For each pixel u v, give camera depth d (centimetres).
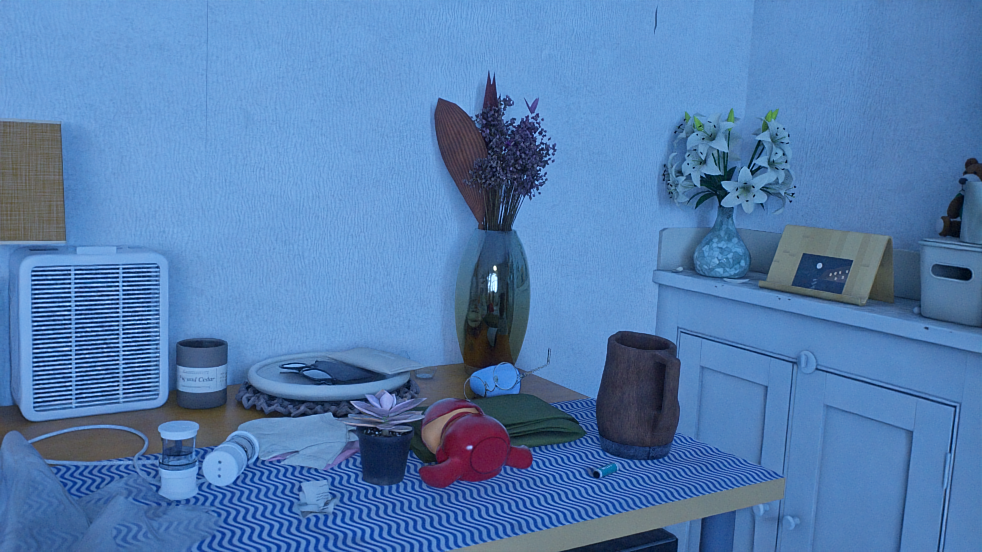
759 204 235.4
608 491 126.4
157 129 161.9
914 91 198.2
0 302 152.4
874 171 206.9
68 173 155.2
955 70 190.3
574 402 170.9
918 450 171.7
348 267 185.0
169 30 160.7
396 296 191.8
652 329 231.8
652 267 229.0
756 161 206.5
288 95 173.6
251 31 168.3
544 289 212.0
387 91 184.3
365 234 186.0
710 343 216.3
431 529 110.8
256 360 177.4
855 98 210.6
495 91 189.3
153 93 160.7
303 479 125.0
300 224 178.4
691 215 233.6
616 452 140.7
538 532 112.3
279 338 179.3
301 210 178.1
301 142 176.2
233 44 166.9
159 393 154.0
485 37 194.6
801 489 194.9
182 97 163.4
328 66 177.0
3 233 136.1
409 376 167.0
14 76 149.0
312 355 176.9
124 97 158.3
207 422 148.1
